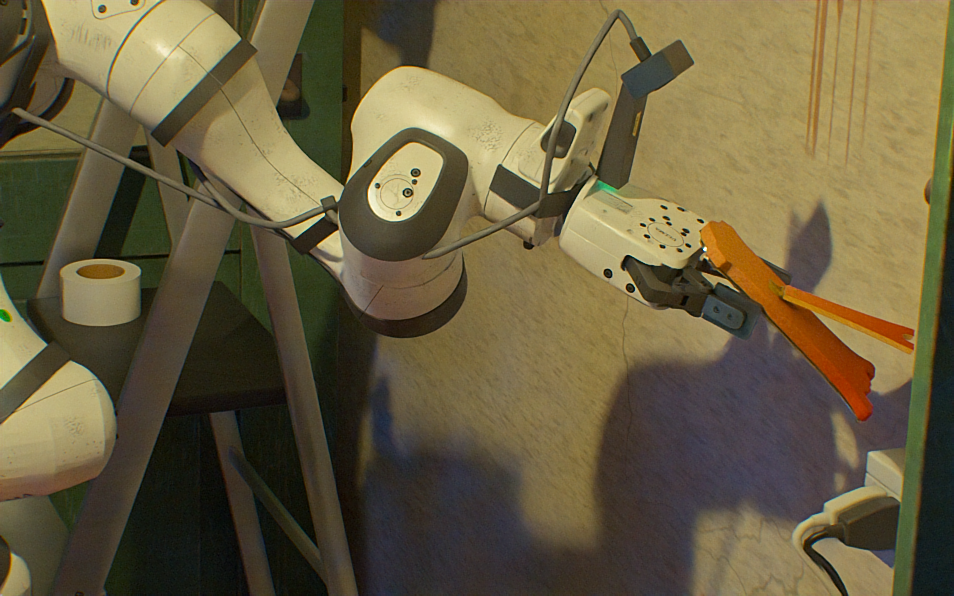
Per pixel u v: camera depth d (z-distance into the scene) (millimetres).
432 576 3184
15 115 2148
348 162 3332
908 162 2058
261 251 2683
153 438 2731
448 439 3087
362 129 2051
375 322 2100
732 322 1973
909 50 2041
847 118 2141
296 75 3135
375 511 3364
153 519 3286
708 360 2424
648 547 2589
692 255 1996
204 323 2972
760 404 2335
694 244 2010
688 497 2492
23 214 3100
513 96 2802
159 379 2711
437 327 2108
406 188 1995
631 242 1985
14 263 3130
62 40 2087
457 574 3103
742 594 2405
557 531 2804
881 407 2135
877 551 2073
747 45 2292
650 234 1994
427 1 3016
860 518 2018
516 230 2039
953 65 1296
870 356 2144
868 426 2158
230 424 3214
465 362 3010
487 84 2868
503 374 2905
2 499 2078
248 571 3292
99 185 3020
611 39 2556
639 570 2614
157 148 3060
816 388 2235
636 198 2036
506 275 2869
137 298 2975
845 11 2127
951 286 1333
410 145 2012
